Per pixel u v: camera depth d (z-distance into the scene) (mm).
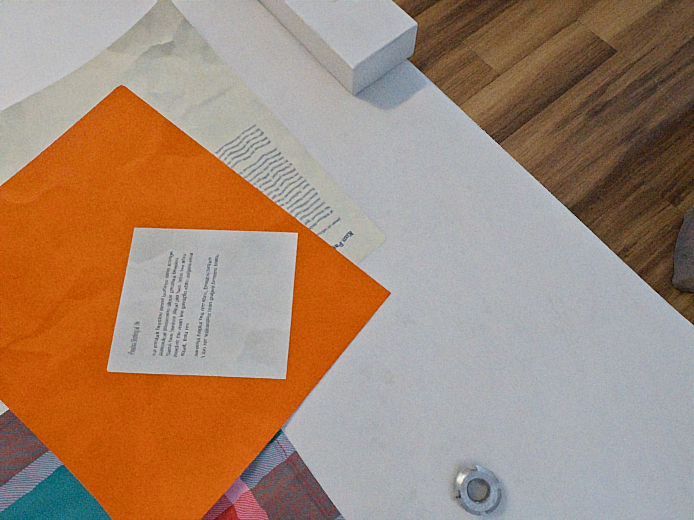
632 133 1372
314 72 361
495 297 303
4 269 317
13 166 342
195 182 333
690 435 275
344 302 304
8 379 295
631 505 265
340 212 324
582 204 1308
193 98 356
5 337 303
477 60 1466
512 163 332
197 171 336
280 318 301
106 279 313
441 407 283
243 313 302
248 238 318
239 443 278
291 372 291
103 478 275
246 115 350
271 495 270
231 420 283
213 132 346
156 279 311
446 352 293
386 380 289
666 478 269
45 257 319
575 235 315
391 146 339
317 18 337
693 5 1493
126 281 311
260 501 269
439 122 344
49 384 292
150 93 359
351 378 290
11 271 317
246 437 279
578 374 287
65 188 335
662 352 290
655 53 1453
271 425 281
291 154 339
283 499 269
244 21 378
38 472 278
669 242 1267
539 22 1505
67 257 318
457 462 274
